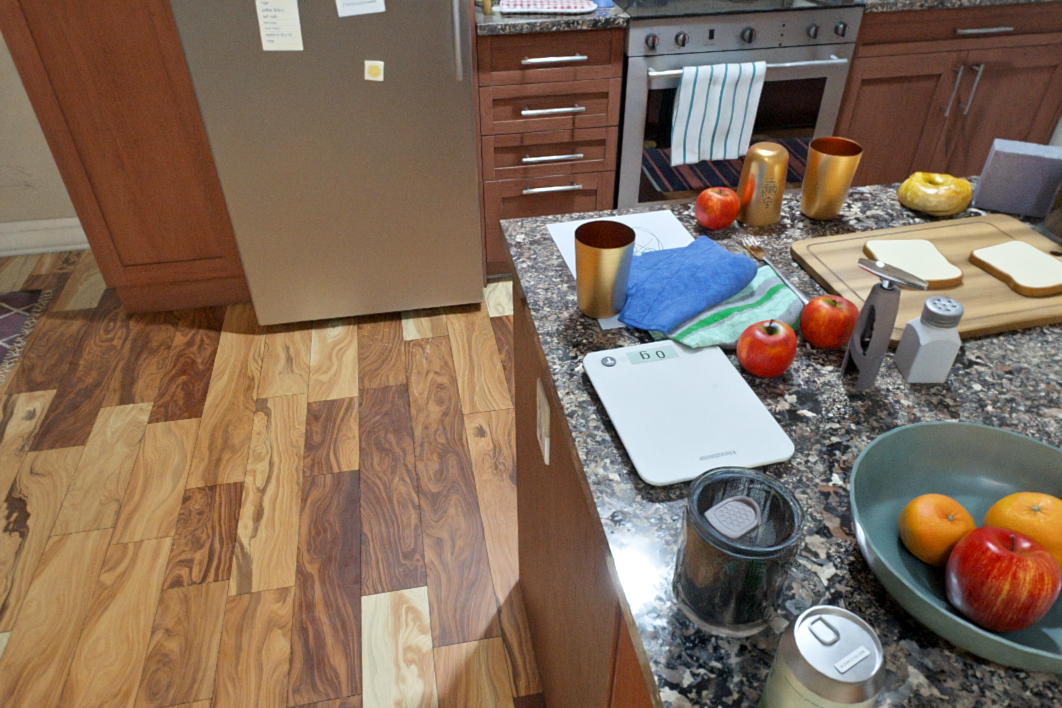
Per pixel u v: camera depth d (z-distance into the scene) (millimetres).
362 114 2147
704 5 2336
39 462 2068
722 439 791
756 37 2357
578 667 1058
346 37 2018
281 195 2245
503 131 2418
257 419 2201
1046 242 1123
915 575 668
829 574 679
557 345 953
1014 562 585
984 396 872
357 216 2330
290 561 1804
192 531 1877
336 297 2488
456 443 2119
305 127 2139
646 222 1212
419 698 1535
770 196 1174
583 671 1020
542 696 1538
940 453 739
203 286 2619
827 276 1050
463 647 1624
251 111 2086
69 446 2116
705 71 2321
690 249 1039
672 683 599
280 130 2131
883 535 693
